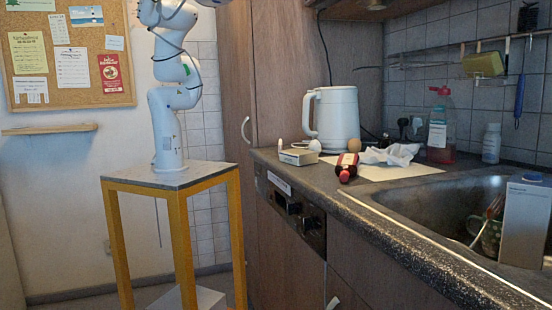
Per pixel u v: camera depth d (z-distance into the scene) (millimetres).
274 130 1258
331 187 703
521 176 589
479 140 955
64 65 1595
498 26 858
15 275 1645
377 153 998
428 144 905
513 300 306
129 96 1712
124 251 1190
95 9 1592
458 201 732
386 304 509
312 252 783
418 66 1162
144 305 1740
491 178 748
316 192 689
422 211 704
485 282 338
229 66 1534
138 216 1845
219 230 1998
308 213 779
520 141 836
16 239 1676
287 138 1280
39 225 1698
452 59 1017
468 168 815
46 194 1683
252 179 1310
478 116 950
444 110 851
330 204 626
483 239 692
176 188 956
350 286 625
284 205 1001
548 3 731
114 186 1098
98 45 1626
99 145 1720
